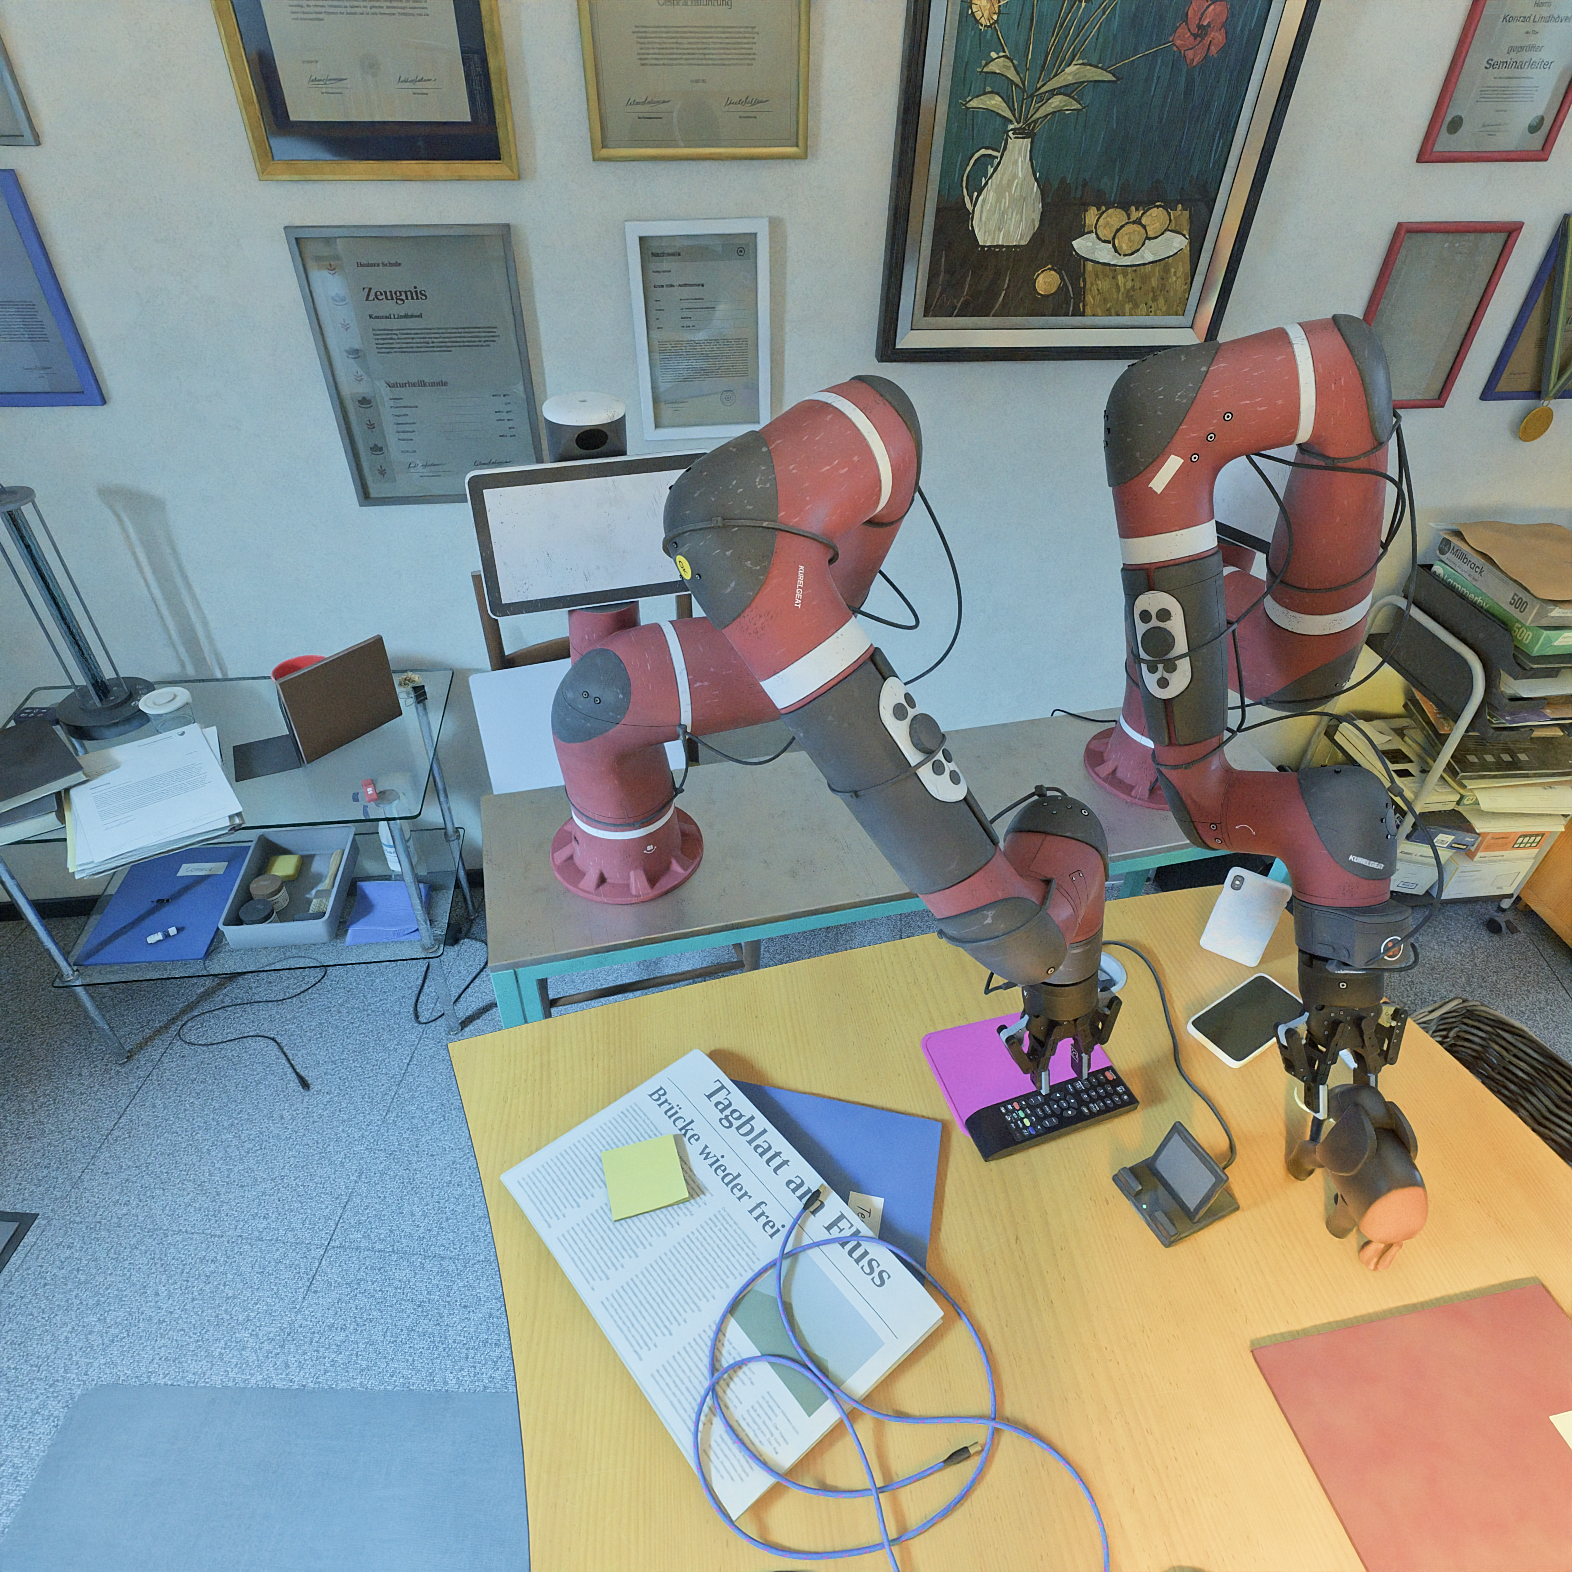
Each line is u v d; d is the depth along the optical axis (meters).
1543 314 1.849
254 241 1.521
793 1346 0.893
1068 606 2.128
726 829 1.417
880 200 1.597
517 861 1.354
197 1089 1.949
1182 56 1.487
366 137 1.451
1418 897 2.285
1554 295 1.812
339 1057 2.015
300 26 1.363
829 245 1.629
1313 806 0.931
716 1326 0.901
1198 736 0.992
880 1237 0.989
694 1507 0.814
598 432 1.053
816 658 0.718
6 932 2.251
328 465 1.744
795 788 1.493
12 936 2.243
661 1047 1.166
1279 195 1.670
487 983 2.173
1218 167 1.596
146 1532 1.394
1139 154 1.568
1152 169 1.585
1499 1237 1.011
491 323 1.625
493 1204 1.012
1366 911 0.919
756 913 1.290
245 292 1.562
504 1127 1.080
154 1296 1.643
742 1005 1.217
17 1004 2.096
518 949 1.231
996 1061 1.161
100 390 1.615
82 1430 1.489
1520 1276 0.980
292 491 1.764
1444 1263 0.989
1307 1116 1.116
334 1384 1.547
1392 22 1.534
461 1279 1.677
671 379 1.720
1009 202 1.591
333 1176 1.815
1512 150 1.665
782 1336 0.900
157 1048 2.020
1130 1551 0.799
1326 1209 1.030
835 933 2.315
